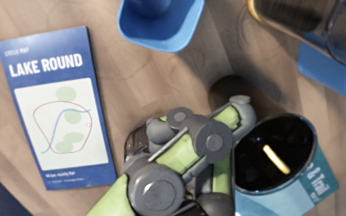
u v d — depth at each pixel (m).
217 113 0.128
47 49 0.322
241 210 0.497
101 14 0.318
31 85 0.339
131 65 0.351
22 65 0.326
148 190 0.110
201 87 0.378
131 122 0.389
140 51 0.345
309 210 0.541
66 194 0.435
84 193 0.438
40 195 0.430
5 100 0.349
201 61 0.361
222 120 0.125
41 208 0.444
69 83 0.345
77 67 0.337
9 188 0.417
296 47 0.367
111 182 0.426
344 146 0.470
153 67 0.356
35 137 0.374
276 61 0.373
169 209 0.115
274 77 0.385
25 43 0.314
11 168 0.400
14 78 0.332
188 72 0.365
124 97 0.370
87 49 0.329
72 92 0.351
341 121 0.440
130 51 0.343
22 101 0.347
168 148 0.126
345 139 0.462
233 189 0.131
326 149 0.465
